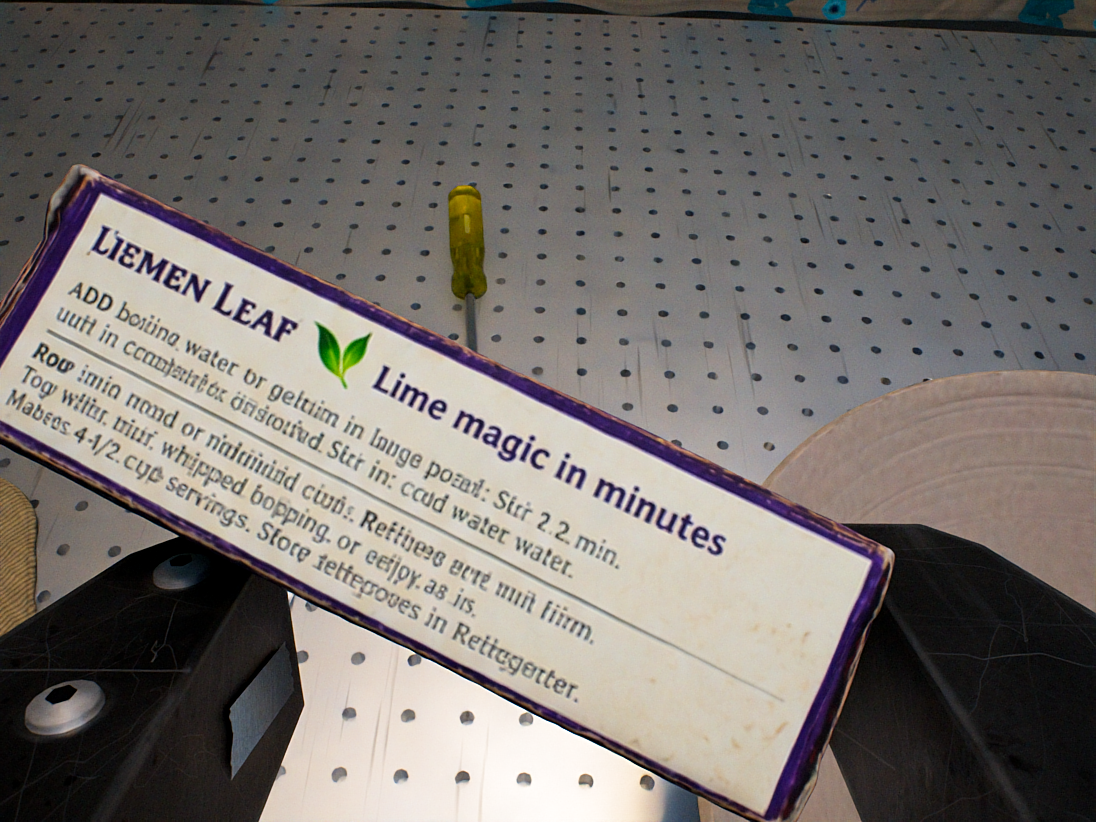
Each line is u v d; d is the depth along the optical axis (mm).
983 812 62
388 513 75
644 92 680
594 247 556
